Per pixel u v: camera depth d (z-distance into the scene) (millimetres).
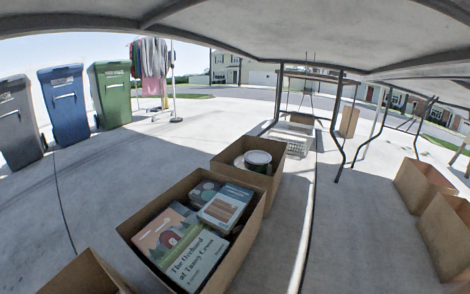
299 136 1145
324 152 1316
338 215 645
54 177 669
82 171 812
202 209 411
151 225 341
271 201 674
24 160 640
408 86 589
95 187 695
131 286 262
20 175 534
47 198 485
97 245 392
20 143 581
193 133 1629
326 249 486
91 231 437
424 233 398
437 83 293
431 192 460
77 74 1046
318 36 323
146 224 370
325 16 204
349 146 1488
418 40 141
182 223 364
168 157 1117
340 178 938
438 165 1090
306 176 963
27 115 616
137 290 278
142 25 214
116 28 184
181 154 1173
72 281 149
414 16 92
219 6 210
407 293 227
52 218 396
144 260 377
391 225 529
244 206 434
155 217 399
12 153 496
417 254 343
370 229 538
